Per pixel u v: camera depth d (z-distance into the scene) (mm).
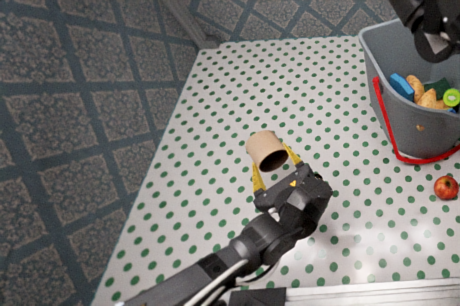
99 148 617
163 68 825
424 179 721
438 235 645
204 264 294
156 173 744
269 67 956
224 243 643
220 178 733
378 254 625
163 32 833
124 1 704
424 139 642
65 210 543
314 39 1033
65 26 562
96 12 628
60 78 547
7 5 472
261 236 349
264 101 874
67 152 552
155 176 739
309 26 992
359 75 928
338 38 1033
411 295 546
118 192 657
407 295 546
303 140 793
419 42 296
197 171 745
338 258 622
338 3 919
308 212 384
